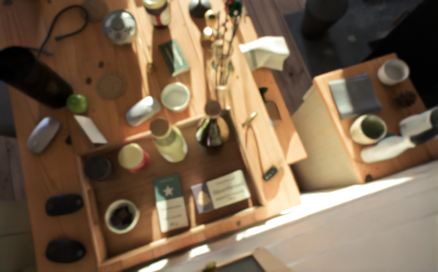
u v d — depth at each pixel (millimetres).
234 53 942
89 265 771
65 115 878
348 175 1021
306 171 1412
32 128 866
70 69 918
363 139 890
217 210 804
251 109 893
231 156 845
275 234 569
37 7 974
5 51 719
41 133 837
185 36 956
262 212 813
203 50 943
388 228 358
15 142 1614
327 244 372
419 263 236
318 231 465
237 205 809
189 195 814
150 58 934
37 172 833
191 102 896
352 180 1005
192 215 800
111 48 940
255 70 1257
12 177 1564
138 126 873
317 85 1018
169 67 903
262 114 889
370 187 797
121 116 880
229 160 842
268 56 1185
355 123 916
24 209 918
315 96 1075
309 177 1398
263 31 1823
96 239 731
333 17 1576
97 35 951
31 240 906
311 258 336
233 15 1311
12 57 744
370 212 478
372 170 939
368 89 1003
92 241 719
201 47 946
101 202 806
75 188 822
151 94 900
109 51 937
